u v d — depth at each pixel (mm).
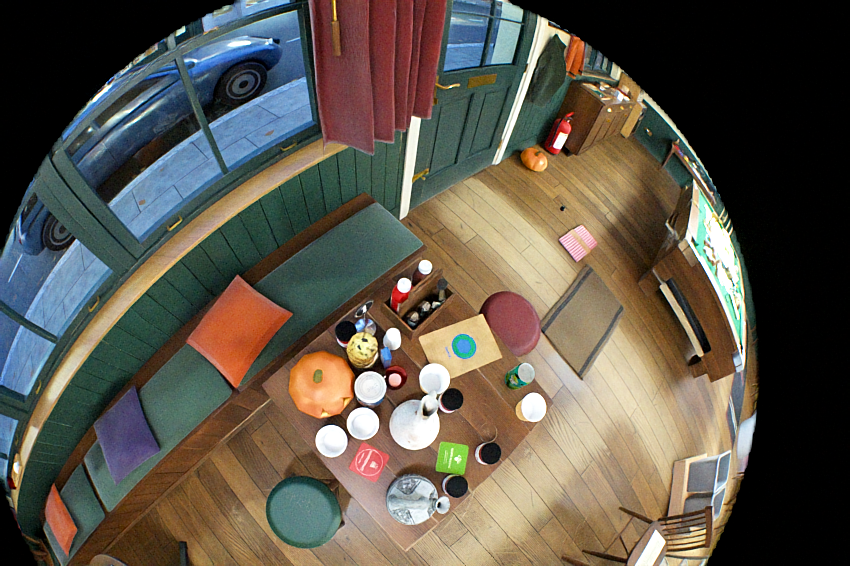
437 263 2003
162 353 1399
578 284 1977
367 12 428
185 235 1076
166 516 1645
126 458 1140
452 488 942
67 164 441
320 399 935
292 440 1767
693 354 1882
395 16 473
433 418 946
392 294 1019
